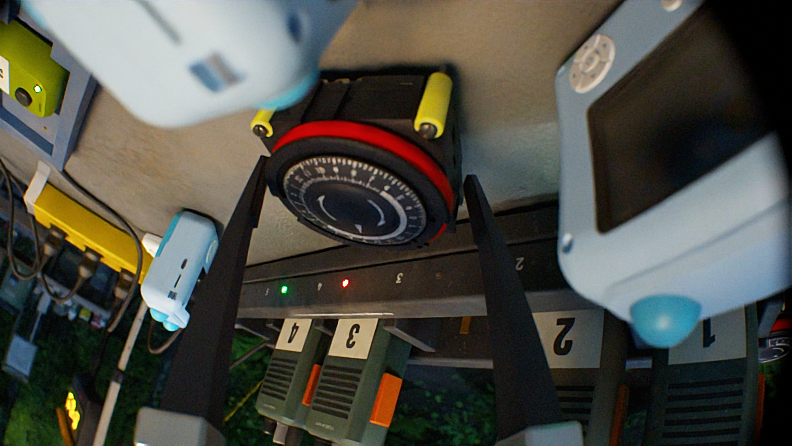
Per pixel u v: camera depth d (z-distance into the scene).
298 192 0.144
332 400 0.258
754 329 0.094
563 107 0.095
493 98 0.136
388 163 0.118
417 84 0.120
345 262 0.273
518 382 0.104
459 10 0.106
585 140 0.081
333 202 0.143
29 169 0.346
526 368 0.107
